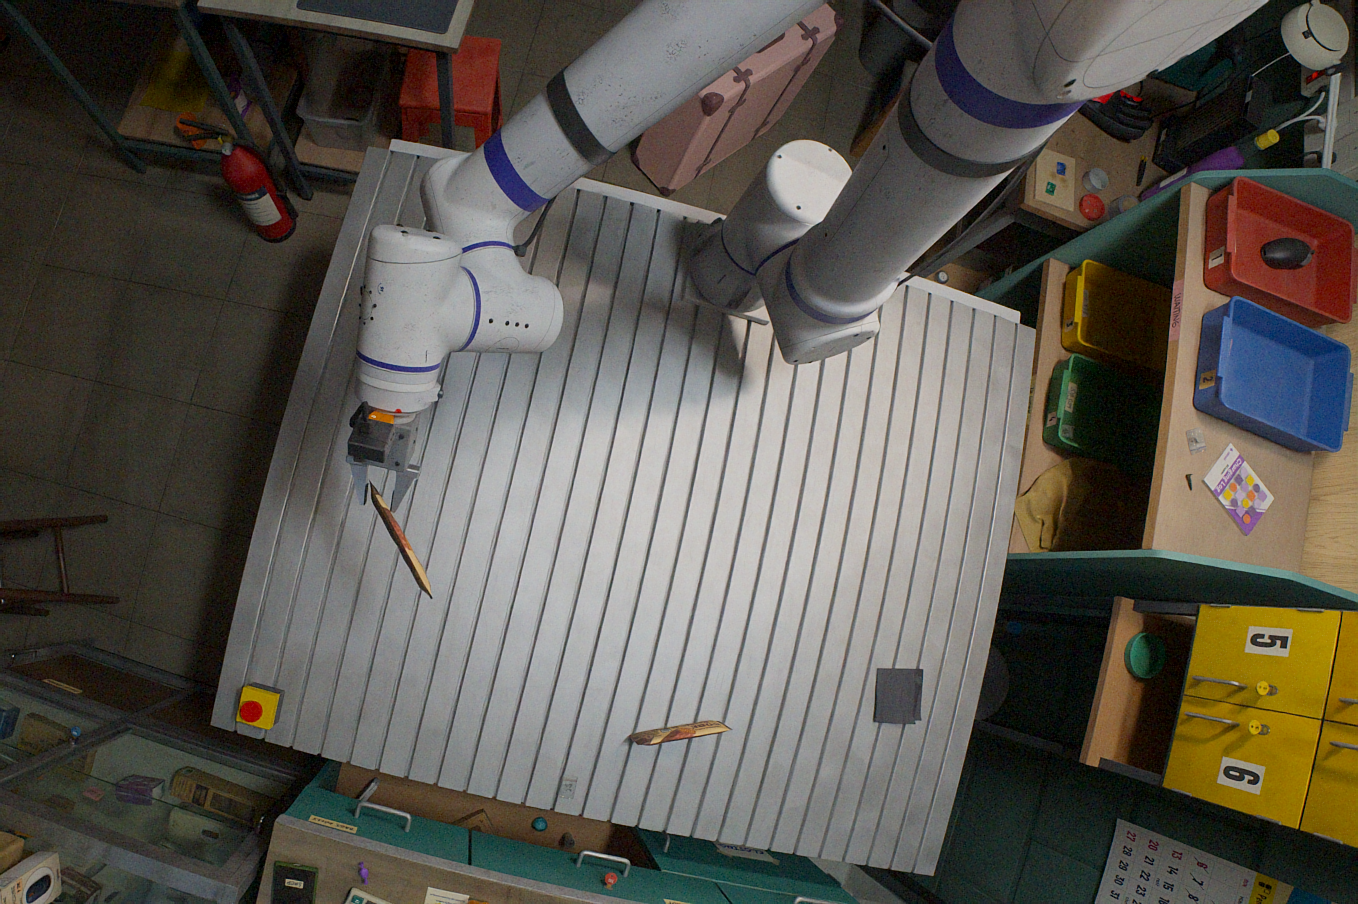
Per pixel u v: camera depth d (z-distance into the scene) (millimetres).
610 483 1043
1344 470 758
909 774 1023
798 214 761
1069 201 1057
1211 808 841
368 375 589
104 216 1824
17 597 1378
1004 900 1163
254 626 1032
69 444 1793
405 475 699
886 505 1043
